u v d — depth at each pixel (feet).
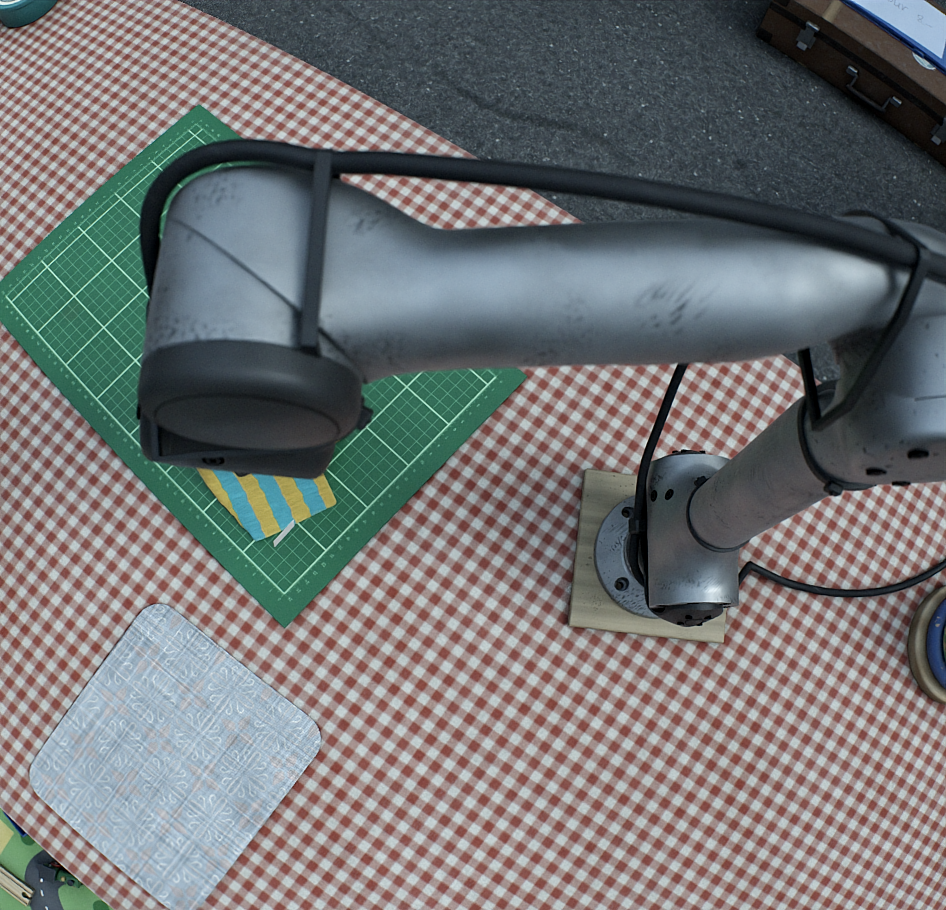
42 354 2.443
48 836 2.085
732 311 0.693
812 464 1.096
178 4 2.834
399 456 2.392
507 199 2.628
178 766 2.154
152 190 0.771
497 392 2.449
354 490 2.364
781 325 0.693
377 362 0.774
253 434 0.781
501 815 2.157
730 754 2.211
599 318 0.713
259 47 2.774
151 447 0.921
